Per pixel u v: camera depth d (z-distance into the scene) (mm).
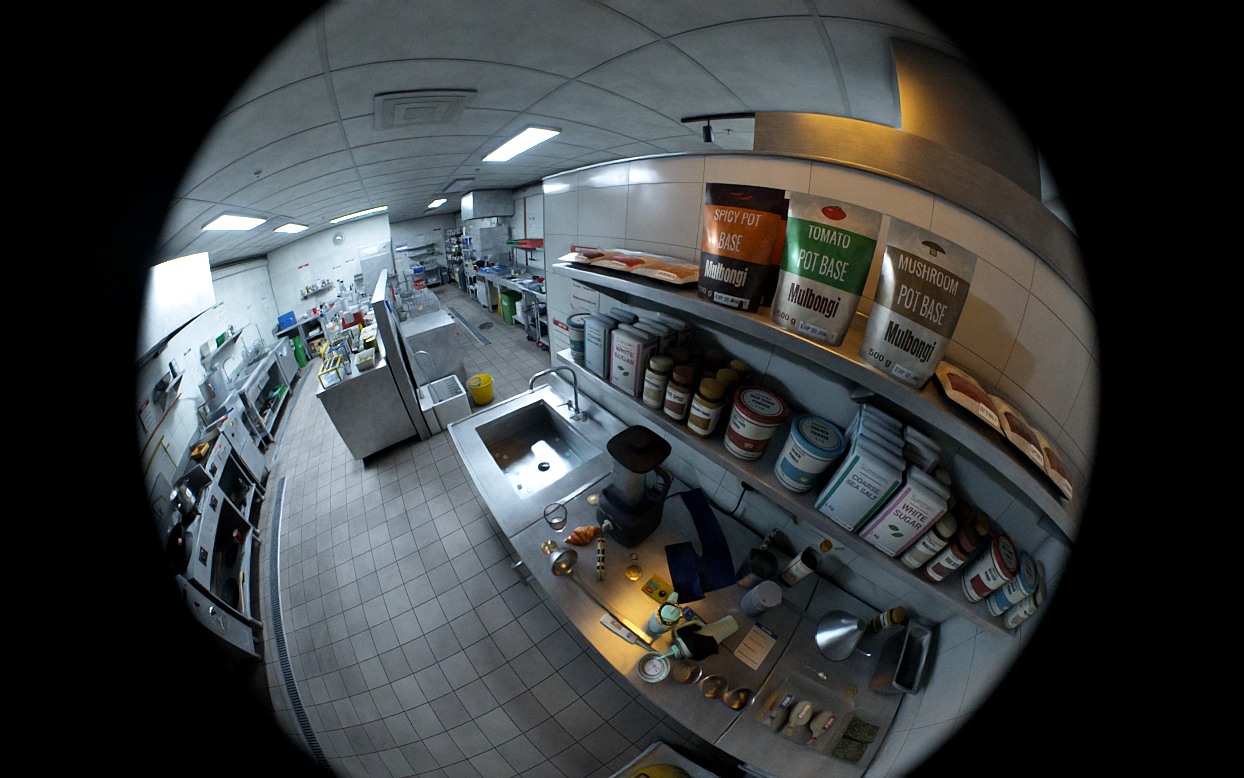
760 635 576
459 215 7596
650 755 503
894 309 269
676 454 1130
